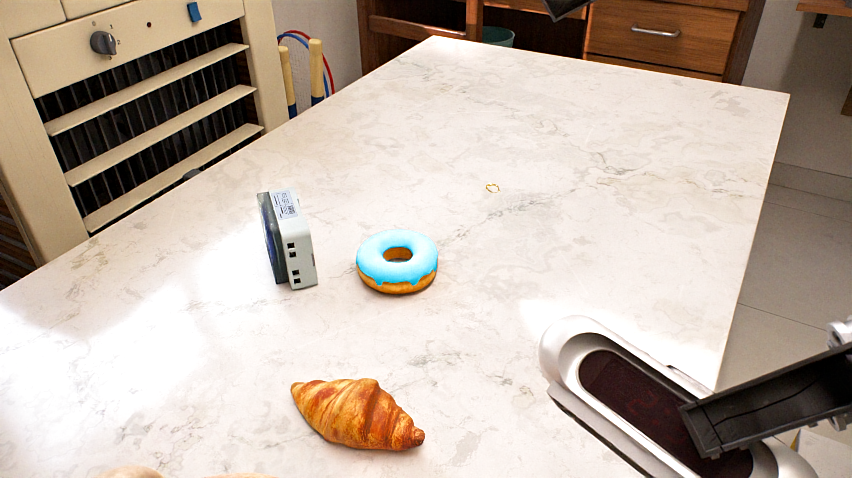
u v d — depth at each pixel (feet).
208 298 2.297
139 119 3.469
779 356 5.183
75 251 2.550
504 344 2.079
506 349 2.061
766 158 3.062
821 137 6.885
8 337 2.152
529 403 1.879
